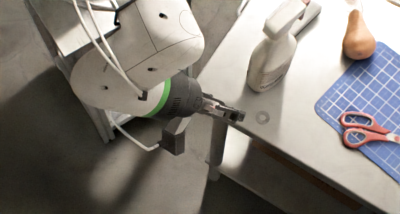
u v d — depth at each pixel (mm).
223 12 2494
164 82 1127
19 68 2430
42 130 2355
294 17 1195
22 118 2370
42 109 2380
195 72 2419
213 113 1212
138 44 999
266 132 1411
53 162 2319
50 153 2329
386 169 1379
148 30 987
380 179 1377
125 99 1072
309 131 1411
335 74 1450
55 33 1608
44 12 1626
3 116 2373
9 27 2482
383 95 1430
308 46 1472
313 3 1469
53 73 2423
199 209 2263
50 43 2198
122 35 1025
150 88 1062
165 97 1134
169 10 991
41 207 2270
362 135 1403
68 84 2409
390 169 1379
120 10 1002
